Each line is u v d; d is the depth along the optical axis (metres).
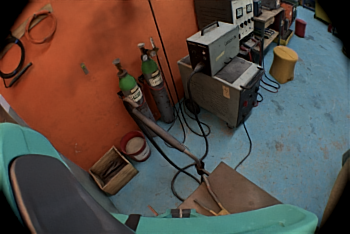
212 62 1.147
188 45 1.163
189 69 1.437
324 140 1.261
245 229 0.087
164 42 1.459
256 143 1.500
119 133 1.633
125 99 0.621
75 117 1.199
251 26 1.523
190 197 0.566
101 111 1.363
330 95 1.553
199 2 1.326
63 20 0.760
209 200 0.544
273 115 1.636
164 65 1.610
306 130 1.409
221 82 1.236
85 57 1.031
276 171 1.275
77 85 1.092
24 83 0.756
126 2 0.997
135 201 1.404
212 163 1.492
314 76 1.823
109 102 1.380
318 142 1.278
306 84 1.773
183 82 1.673
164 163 1.596
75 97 1.124
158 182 1.486
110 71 1.242
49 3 0.601
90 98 1.227
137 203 1.389
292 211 0.089
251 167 1.372
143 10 1.133
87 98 1.207
